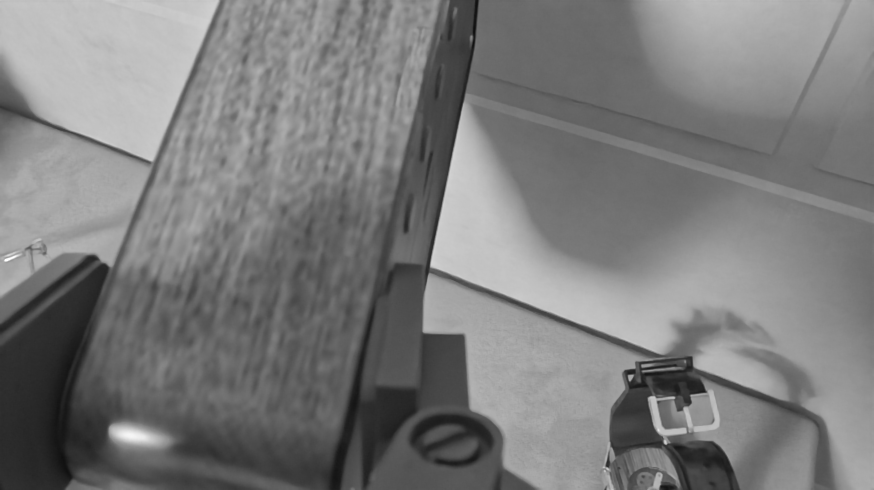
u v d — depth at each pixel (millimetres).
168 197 108
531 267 342
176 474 95
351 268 103
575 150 275
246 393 95
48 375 95
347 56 118
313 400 95
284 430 93
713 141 244
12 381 87
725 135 238
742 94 224
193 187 109
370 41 119
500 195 315
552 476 297
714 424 240
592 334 348
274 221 106
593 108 259
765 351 306
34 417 92
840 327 275
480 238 345
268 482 94
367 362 84
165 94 384
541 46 248
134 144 444
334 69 117
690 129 243
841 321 272
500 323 352
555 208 304
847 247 246
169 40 346
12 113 481
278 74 117
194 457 94
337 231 105
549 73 255
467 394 89
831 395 306
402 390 77
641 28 224
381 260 103
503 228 331
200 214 107
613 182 277
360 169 109
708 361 330
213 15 123
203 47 120
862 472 335
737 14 206
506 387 327
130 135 437
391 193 107
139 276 103
